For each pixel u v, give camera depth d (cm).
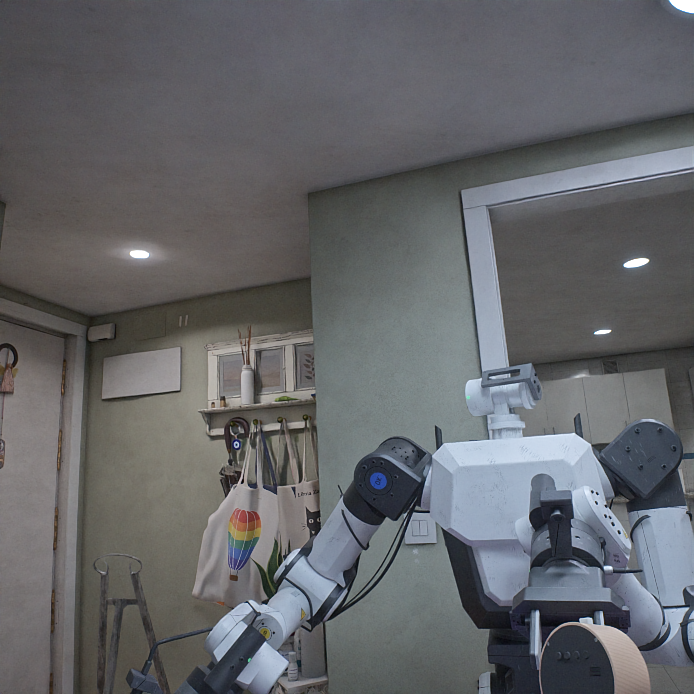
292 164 177.4
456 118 158.2
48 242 220.6
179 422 283.5
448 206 177.2
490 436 157.3
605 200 170.6
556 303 394.6
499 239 281.3
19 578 257.4
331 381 177.9
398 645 154.5
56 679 264.0
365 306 179.4
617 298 390.0
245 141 163.8
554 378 606.5
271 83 140.1
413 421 166.6
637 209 254.2
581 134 167.7
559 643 52.0
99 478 292.9
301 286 276.6
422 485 94.3
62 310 297.0
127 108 145.6
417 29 124.9
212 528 242.4
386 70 137.7
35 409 280.5
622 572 64.7
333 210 190.7
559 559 64.2
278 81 139.5
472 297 168.5
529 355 567.3
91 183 180.4
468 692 146.1
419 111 154.4
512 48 131.8
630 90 148.1
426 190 180.9
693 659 72.2
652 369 575.5
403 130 162.7
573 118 160.0
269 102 147.3
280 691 193.3
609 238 285.9
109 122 150.7
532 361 599.2
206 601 238.2
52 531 280.1
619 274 340.9
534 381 90.4
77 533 286.9
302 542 237.9
